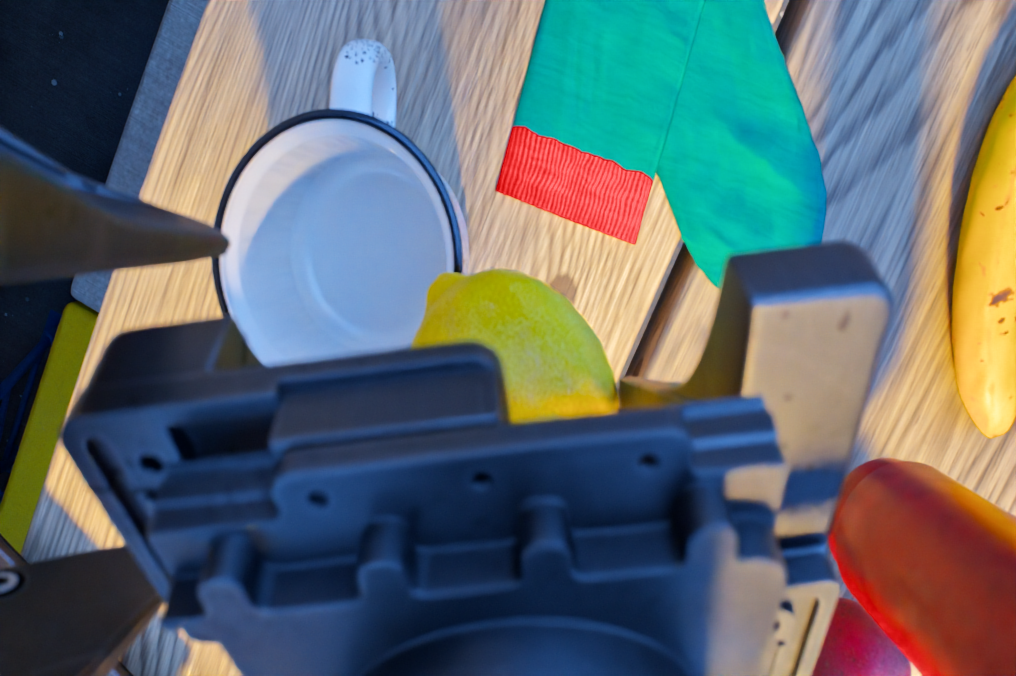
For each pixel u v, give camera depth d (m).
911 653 0.226
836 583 0.121
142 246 0.111
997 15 0.312
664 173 0.321
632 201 0.323
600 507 0.087
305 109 0.324
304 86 0.323
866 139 0.320
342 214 0.323
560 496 0.086
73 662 0.121
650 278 0.329
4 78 2.503
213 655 0.354
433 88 0.322
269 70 0.323
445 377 0.091
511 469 0.083
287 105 0.324
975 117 0.317
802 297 0.094
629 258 0.328
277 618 0.088
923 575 0.221
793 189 0.320
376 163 0.319
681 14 0.312
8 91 2.507
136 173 0.882
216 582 0.083
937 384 0.331
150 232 0.112
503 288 0.200
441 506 0.086
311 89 0.323
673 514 0.089
